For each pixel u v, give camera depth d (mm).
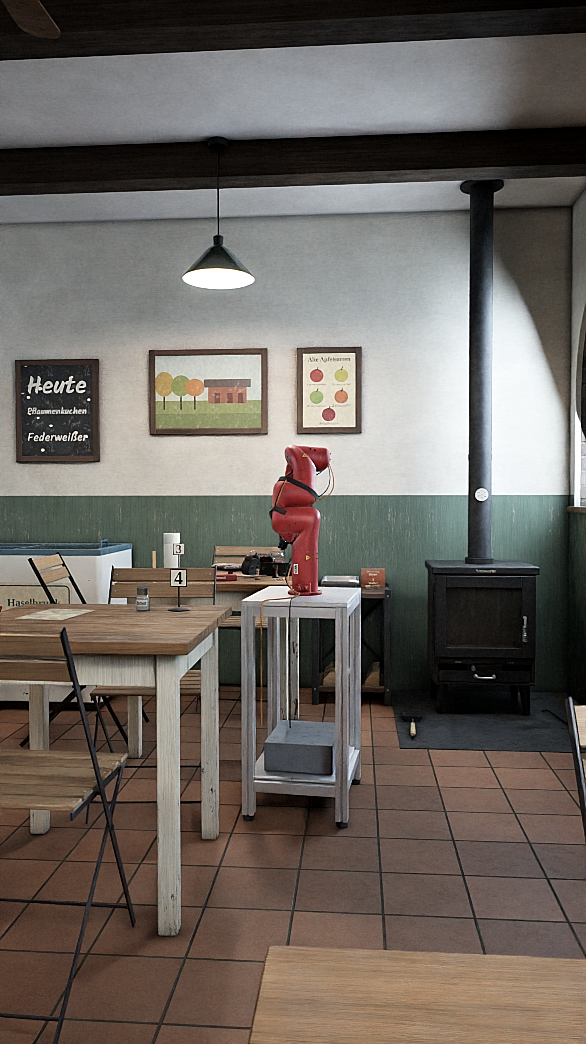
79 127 3497
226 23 2469
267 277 4606
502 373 4515
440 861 2433
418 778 3153
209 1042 1627
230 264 3521
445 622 4016
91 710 4164
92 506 4731
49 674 1659
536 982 584
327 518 4620
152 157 3655
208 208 4472
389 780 3131
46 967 1888
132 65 2998
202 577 3095
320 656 4596
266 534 4652
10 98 3245
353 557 4615
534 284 4486
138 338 4679
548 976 591
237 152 3623
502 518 4539
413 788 3044
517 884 2289
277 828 2677
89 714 4095
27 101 3269
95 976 1852
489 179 3670
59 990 1800
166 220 4643
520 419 4515
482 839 2590
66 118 3415
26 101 3269
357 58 2952
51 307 4715
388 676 4242
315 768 2769
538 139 3514
